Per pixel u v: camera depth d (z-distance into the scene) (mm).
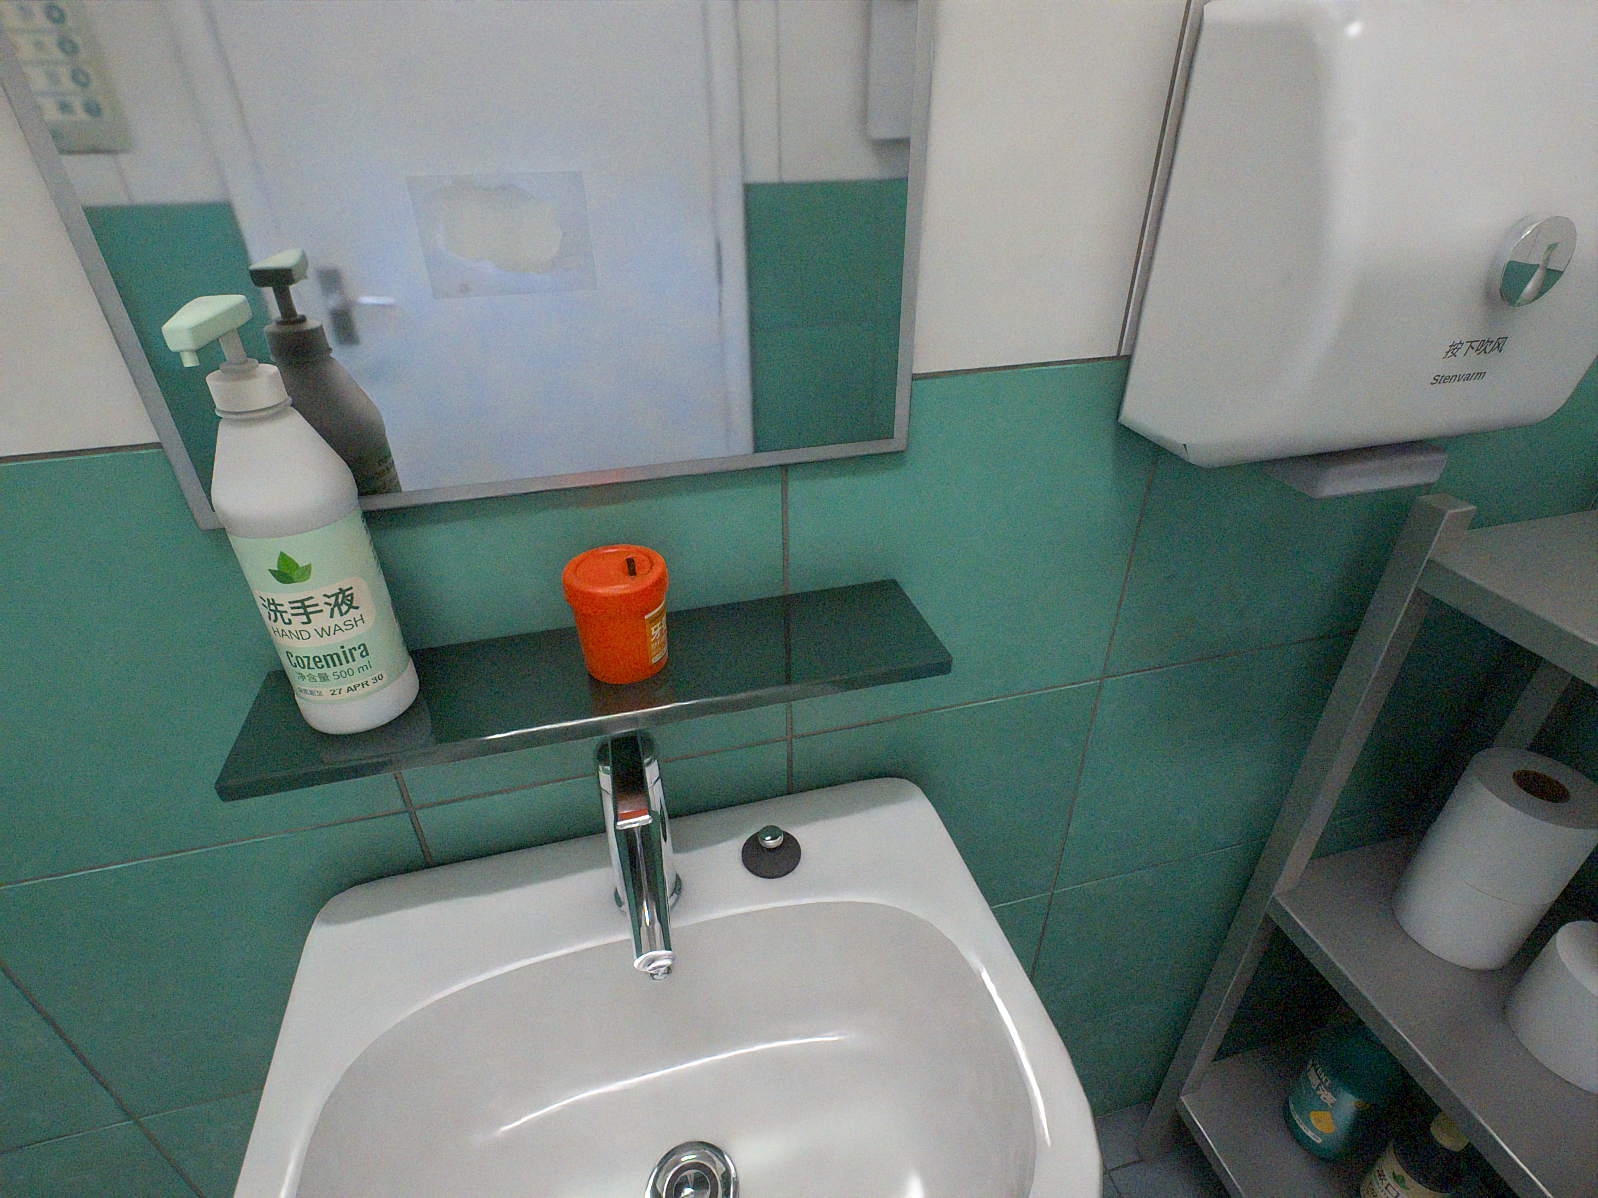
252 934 642
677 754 663
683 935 610
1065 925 952
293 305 424
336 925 603
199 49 364
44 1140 700
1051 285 539
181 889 603
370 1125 536
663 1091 630
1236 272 466
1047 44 464
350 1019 542
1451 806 782
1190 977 1104
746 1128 610
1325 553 742
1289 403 455
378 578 456
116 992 637
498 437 486
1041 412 587
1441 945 808
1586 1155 663
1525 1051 734
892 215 480
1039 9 453
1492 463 739
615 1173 586
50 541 460
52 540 460
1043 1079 505
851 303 500
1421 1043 741
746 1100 627
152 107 370
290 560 411
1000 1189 520
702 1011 649
